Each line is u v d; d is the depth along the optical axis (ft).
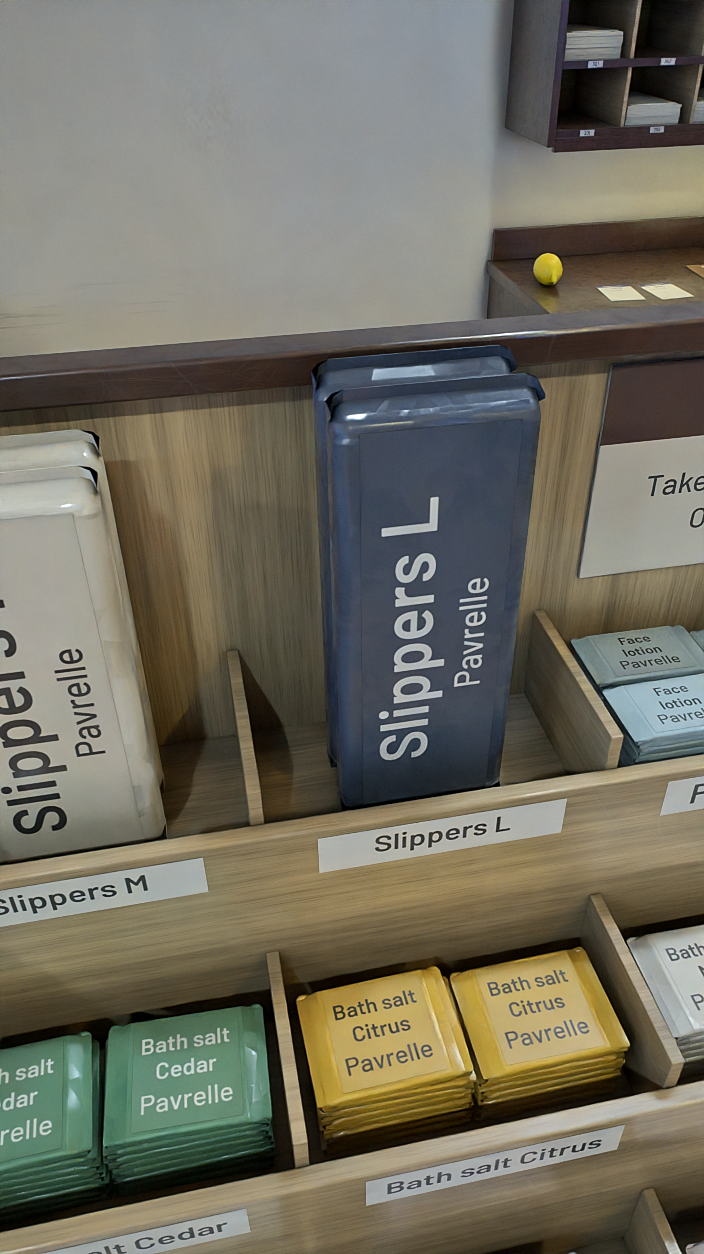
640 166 7.091
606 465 1.916
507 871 1.898
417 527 1.528
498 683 1.773
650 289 6.591
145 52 6.042
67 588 1.465
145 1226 1.576
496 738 1.861
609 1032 1.820
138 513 1.783
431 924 1.954
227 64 6.171
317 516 1.865
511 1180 1.764
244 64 6.190
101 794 1.737
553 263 6.572
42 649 1.523
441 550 1.564
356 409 1.417
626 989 1.867
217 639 1.994
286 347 1.608
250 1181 1.623
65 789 1.712
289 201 6.744
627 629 2.214
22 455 1.490
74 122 6.193
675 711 1.911
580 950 1.978
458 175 6.869
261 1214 1.637
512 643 1.727
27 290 6.747
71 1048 1.778
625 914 2.078
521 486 1.522
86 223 6.565
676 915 2.122
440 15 6.248
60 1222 1.574
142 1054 1.762
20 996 1.824
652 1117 1.723
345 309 7.288
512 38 6.387
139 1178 1.714
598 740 1.846
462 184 6.912
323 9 6.097
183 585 1.897
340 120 6.500
